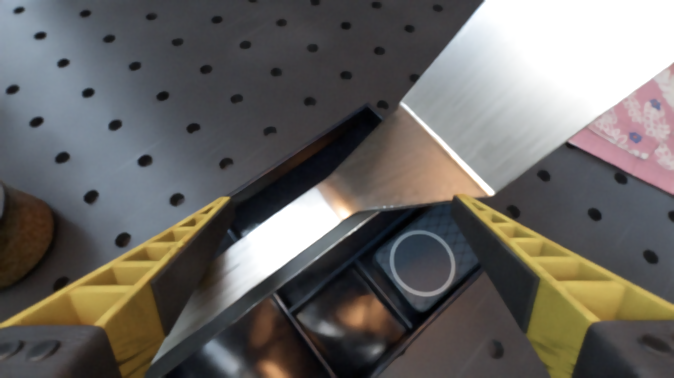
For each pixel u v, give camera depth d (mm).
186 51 343
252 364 221
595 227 280
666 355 53
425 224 249
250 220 266
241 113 314
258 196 275
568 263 81
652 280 263
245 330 229
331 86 331
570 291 71
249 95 323
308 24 365
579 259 81
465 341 240
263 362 222
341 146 297
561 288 70
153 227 266
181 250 91
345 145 298
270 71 336
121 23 356
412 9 381
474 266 238
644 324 59
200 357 222
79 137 298
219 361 221
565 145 312
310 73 337
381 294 231
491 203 285
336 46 353
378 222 269
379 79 337
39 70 327
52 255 255
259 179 261
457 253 241
